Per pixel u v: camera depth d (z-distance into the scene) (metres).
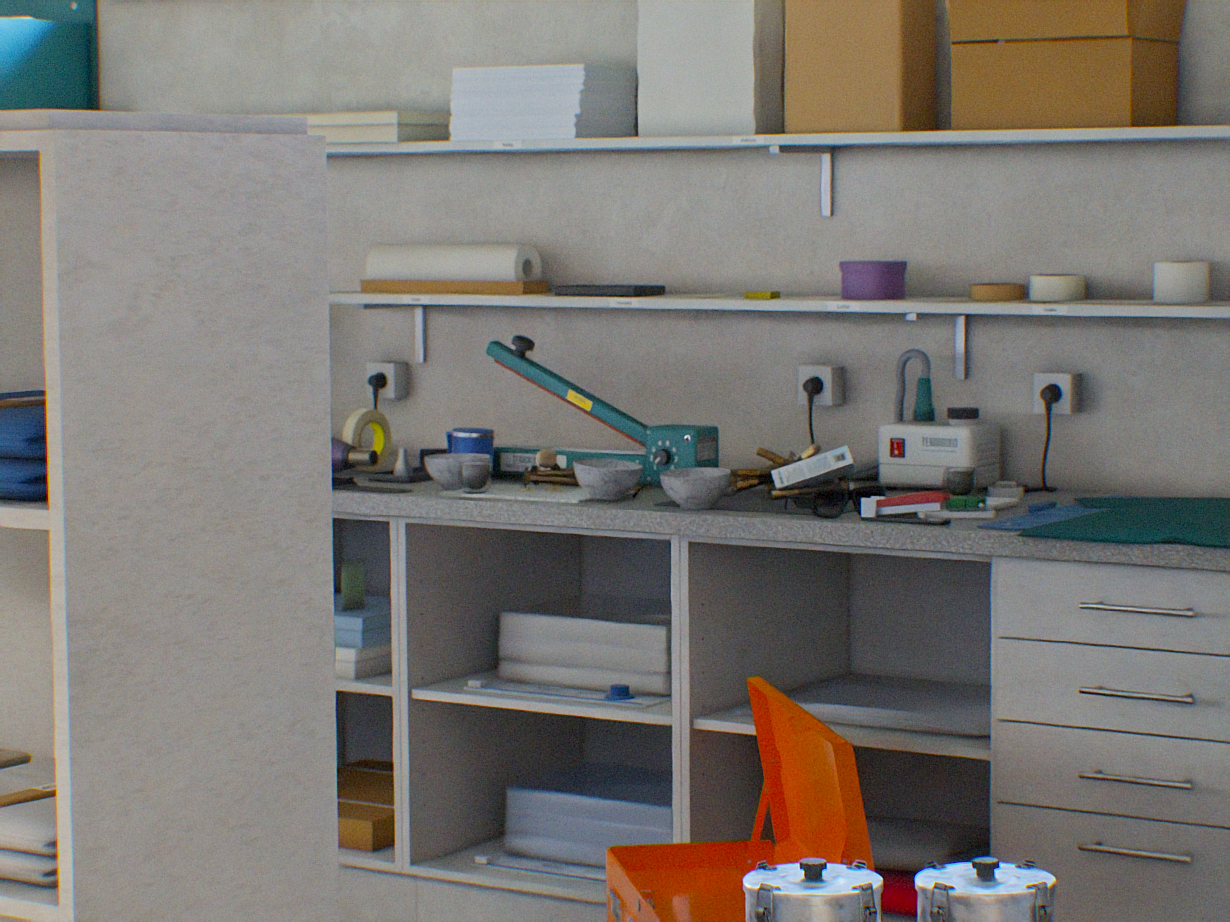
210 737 2.777
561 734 6.246
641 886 5.117
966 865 3.355
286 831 2.879
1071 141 5.542
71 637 2.613
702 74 5.844
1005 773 5.063
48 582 3.129
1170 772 4.897
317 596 2.904
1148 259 5.560
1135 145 5.556
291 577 2.869
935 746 5.168
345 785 6.285
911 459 5.665
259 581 2.828
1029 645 5.018
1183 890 4.901
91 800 2.643
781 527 5.219
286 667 2.868
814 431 5.982
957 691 5.711
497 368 6.398
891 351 5.872
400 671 5.785
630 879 4.987
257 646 2.830
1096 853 4.982
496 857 5.858
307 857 2.909
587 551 6.272
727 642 5.534
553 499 5.553
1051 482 5.706
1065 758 4.999
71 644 2.613
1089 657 4.960
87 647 2.631
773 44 5.868
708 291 6.092
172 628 2.725
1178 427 5.555
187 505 2.736
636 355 6.201
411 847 5.813
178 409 2.719
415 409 6.528
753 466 6.067
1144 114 5.348
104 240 2.626
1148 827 4.926
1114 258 5.597
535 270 6.202
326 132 6.256
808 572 5.787
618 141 5.874
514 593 6.076
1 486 2.680
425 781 5.843
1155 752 4.909
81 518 2.617
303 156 2.857
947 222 5.782
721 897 5.033
